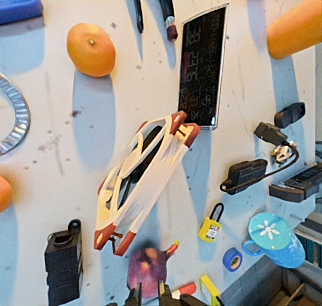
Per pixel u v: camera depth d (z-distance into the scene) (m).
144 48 0.238
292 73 0.407
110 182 0.214
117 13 0.217
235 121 0.342
